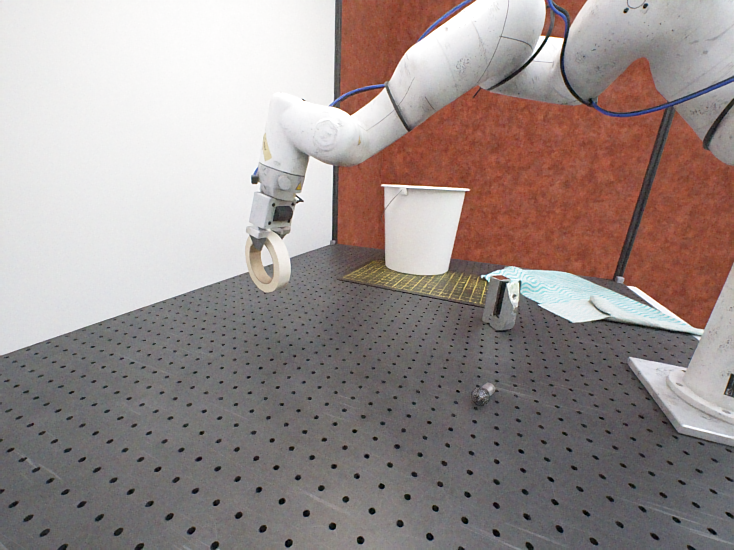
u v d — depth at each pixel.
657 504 0.274
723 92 0.303
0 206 0.420
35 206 0.454
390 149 2.451
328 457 0.310
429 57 0.368
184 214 0.687
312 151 0.430
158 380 0.412
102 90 0.507
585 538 0.244
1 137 0.409
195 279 0.743
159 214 0.634
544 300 0.783
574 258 2.174
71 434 0.319
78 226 0.509
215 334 0.540
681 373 0.442
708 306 1.953
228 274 0.839
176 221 0.672
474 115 2.162
